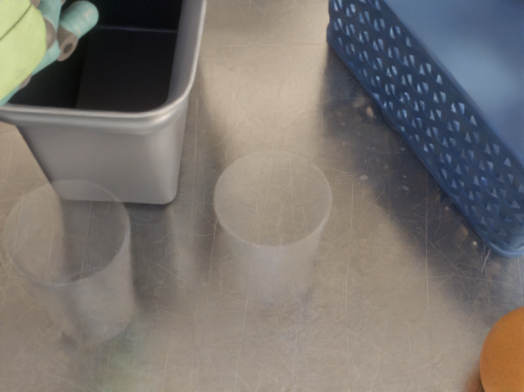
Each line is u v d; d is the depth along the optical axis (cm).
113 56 72.0
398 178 69.5
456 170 66.3
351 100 72.7
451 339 63.4
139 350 60.9
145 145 58.1
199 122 70.3
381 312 63.9
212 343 61.6
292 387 60.6
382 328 63.3
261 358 61.4
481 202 65.1
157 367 60.4
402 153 70.6
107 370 60.0
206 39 74.3
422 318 64.0
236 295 63.5
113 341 61.0
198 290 63.4
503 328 57.1
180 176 67.7
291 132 70.6
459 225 68.0
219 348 61.5
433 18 76.9
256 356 61.4
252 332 62.3
